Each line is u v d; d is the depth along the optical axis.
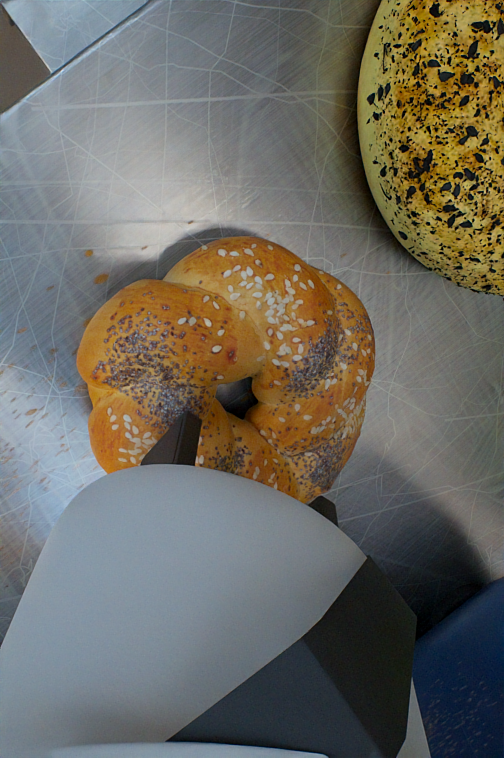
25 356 0.149
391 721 0.051
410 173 0.133
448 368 0.200
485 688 0.201
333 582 0.084
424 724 0.204
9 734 0.054
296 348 0.141
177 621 0.067
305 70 0.142
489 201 0.132
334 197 0.159
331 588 0.083
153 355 0.131
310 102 0.146
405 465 0.212
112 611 0.067
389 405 0.198
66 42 0.163
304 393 0.151
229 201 0.150
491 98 0.121
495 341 0.202
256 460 0.156
